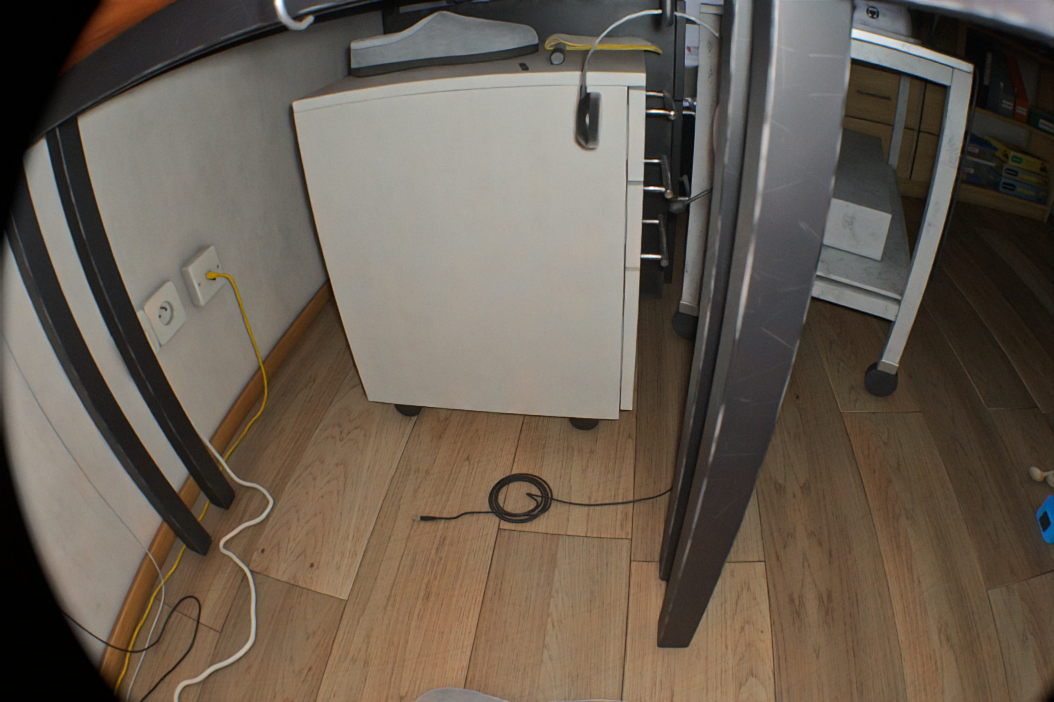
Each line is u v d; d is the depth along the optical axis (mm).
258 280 955
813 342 1076
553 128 571
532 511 755
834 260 913
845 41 189
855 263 907
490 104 558
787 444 855
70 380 416
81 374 416
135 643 477
